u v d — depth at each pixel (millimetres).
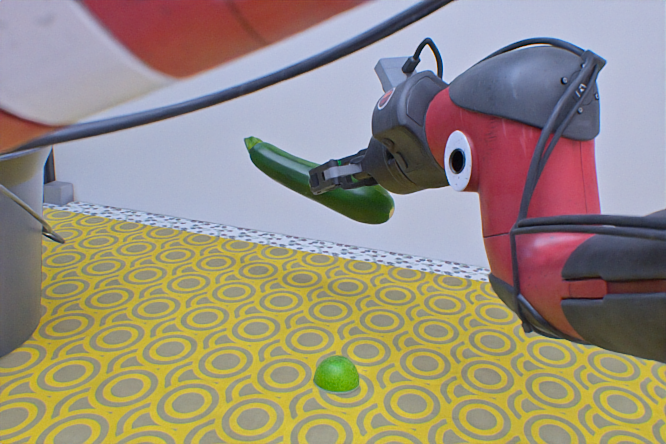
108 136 1166
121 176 1183
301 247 1062
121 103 153
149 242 1042
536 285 409
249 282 915
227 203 1132
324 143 1046
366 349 754
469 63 943
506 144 451
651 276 299
